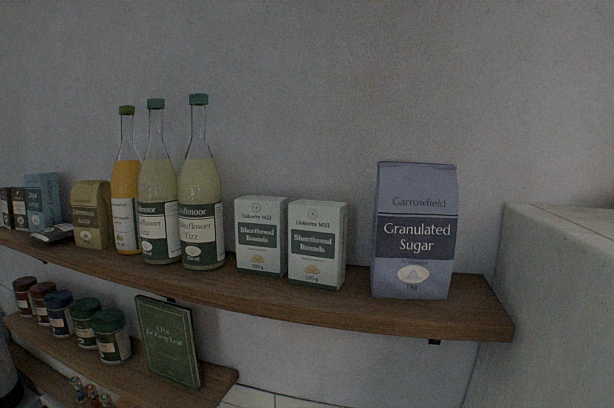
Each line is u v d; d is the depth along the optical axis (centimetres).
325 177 56.8
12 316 77.6
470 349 53.7
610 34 36.8
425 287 42.2
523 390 30.4
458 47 46.4
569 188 44.3
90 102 71.2
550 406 23.4
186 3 59.1
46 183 68.6
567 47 40.3
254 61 57.0
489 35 44.4
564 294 25.7
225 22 57.4
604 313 18.5
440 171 40.9
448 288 41.8
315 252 46.3
